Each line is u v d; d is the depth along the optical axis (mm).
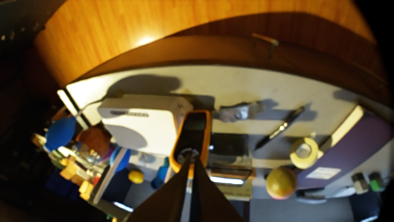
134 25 759
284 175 207
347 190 212
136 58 276
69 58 1103
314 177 201
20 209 1240
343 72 137
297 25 421
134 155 413
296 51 257
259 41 365
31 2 265
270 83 129
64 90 248
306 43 468
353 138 91
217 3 529
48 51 1049
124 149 306
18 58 1207
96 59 1066
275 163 242
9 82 1417
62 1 492
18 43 599
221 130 219
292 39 503
